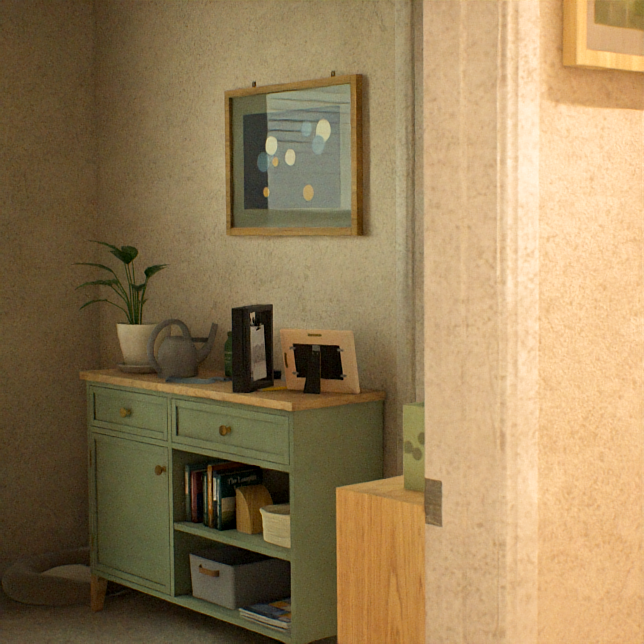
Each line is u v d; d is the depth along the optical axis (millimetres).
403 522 1928
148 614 4444
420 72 3726
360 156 3879
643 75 1812
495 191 1632
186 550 4131
